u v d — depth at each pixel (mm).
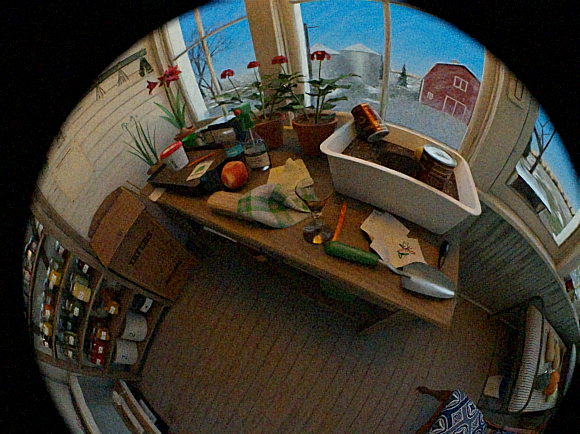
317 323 1055
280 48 277
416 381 838
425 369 860
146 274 833
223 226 437
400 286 335
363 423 771
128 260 676
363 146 430
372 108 352
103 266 532
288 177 477
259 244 408
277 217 409
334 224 408
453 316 968
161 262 926
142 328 939
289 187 441
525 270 459
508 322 826
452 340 903
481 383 707
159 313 1044
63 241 216
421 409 748
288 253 385
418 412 743
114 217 576
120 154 492
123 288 795
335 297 868
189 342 1044
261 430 788
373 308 867
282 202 422
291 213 428
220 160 532
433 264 347
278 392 897
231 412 840
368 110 353
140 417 550
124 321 767
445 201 275
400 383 850
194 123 822
